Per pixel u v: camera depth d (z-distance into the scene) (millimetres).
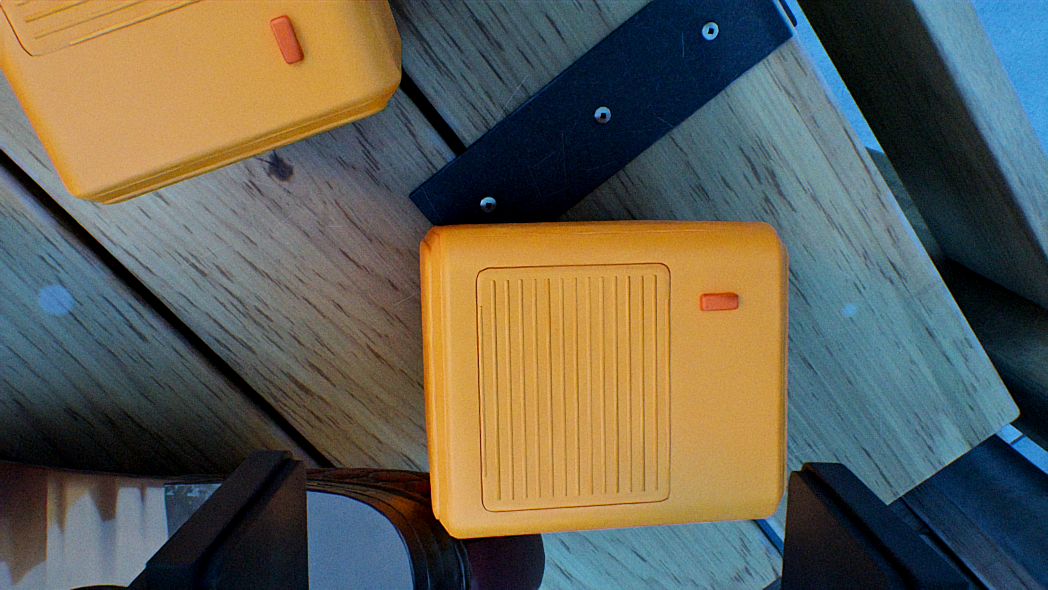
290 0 165
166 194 288
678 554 370
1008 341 451
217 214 292
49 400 309
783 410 207
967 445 367
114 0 161
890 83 428
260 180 290
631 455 201
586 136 296
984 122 377
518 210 303
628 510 203
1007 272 460
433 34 280
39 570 256
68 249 291
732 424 203
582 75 288
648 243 198
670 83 293
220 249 297
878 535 101
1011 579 541
